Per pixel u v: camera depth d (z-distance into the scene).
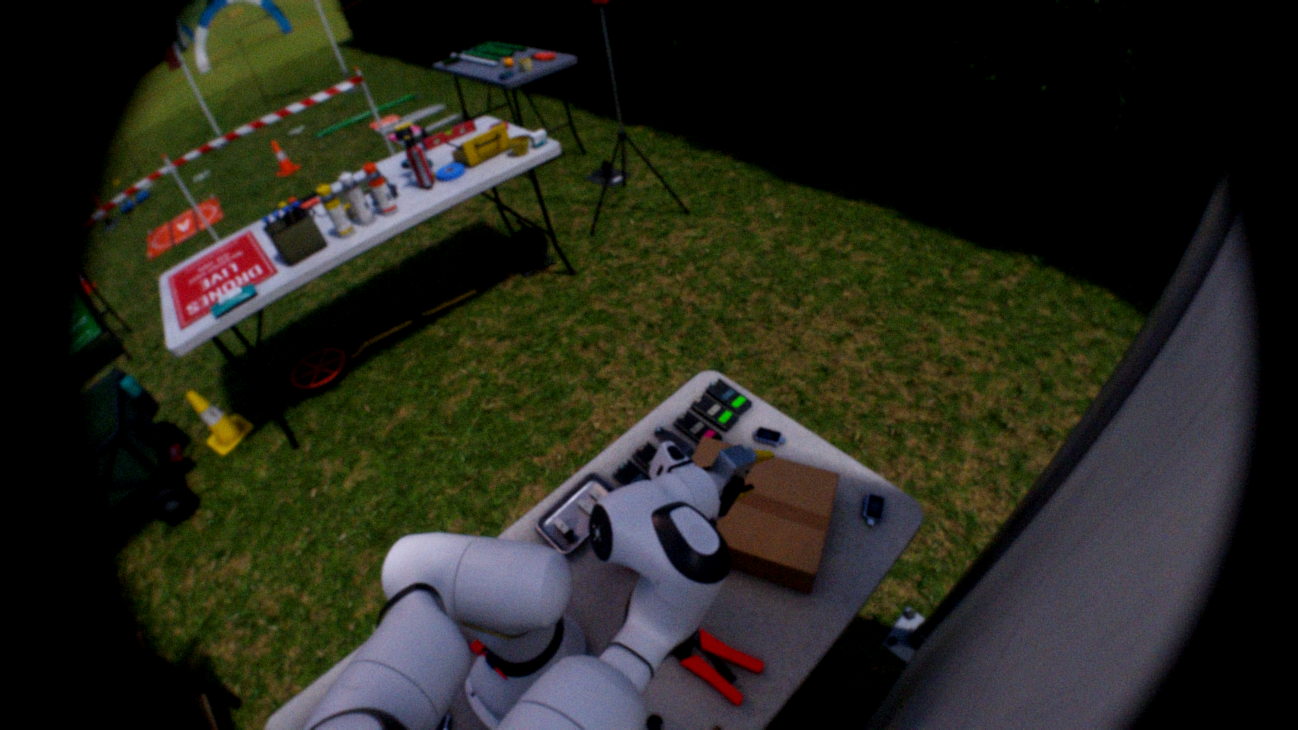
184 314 1.811
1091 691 0.227
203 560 1.881
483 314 2.795
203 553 1.904
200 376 2.707
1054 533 0.585
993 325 2.346
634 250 3.073
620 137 3.033
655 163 3.845
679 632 0.624
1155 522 0.285
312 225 1.942
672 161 3.848
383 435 2.265
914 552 1.670
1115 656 0.228
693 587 0.582
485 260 3.169
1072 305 2.361
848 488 1.060
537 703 0.406
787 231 3.046
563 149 4.176
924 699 0.695
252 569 1.844
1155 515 0.292
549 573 0.617
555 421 2.223
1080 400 1.999
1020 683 0.352
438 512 1.965
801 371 2.276
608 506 0.628
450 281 3.039
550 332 2.633
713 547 0.604
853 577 0.933
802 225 3.059
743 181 3.523
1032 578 0.556
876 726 1.014
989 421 1.988
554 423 2.216
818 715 1.375
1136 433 0.460
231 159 5.414
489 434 2.210
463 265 3.158
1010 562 0.802
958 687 0.540
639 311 2.677
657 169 3.781
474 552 0.633
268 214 4.117
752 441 1.166
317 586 1.782
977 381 2.110
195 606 1.725
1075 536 0.480
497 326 2.711
